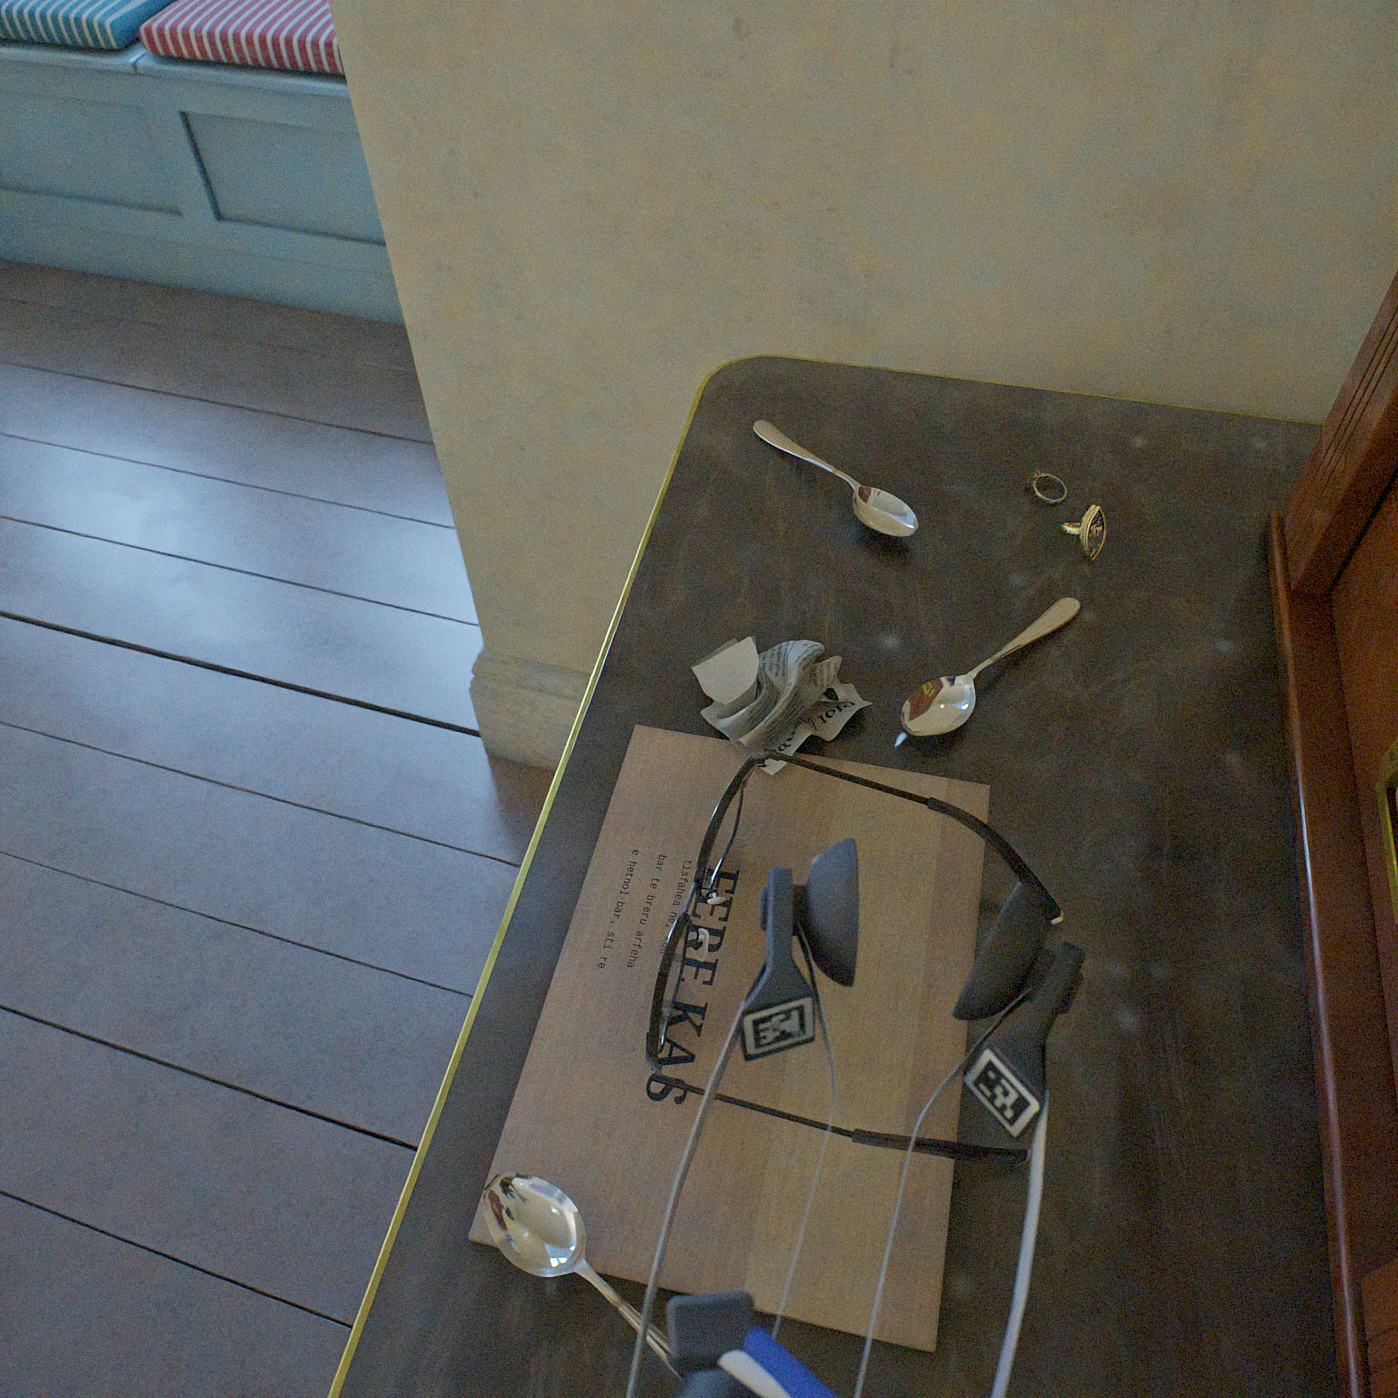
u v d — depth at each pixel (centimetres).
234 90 180.3
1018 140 74.3
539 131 83.9
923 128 75.6
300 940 133.0
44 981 130.3
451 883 137.3
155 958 131.9
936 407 71.6
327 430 189.5
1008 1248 41.9
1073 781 54.4
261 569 170.1
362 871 138.5
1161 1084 45.5
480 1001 48.3
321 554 171.8
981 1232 42.3
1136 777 54.5
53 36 181.1
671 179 83.7
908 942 49.1
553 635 129.3
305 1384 105.2
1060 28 68.6
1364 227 71.8
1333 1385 38.9
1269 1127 44.4
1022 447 69.1
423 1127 119.6
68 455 187.2
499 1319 40.8
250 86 176.4
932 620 60.8
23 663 159.8
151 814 144.0
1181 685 57.8
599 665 59.4
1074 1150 44.0
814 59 74.3
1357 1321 38.9
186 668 158.6
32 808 144.9
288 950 132.3
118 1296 109.9
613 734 56.6
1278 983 48.0
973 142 75.3
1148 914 50.1
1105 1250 41.8
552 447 107.5
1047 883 51.1
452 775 146.8
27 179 208.4
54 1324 108.4
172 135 190.1
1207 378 82.8
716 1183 43.2
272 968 130.9
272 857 139.9
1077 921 50.0
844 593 62.1
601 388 100.5
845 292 86.4
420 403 193.3
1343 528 55.7
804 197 81.7
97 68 181.8
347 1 80.6
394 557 171.1
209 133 189.4
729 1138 44.2
